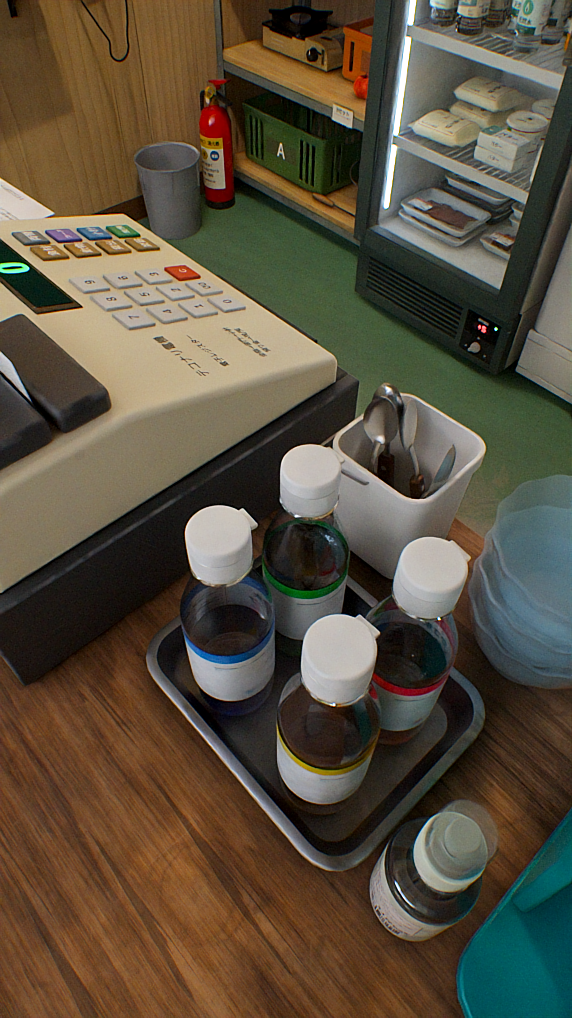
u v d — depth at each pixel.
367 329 2.229
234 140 2.743
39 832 0.434
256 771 0.455
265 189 2.641
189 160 2.509
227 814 0.442
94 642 0.519
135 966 0.390
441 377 2.082
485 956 0.381
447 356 2.146
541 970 0.377
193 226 2.558
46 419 0.409
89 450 0.405
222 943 0.398
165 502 0.479
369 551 0.546
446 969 0.391
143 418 0.421
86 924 0.403
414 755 0.464
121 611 0.519
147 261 0.596
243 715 0.480
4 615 0.426
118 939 0.398
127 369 0.451
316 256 2.502
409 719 0.426
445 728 0.476
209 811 0.443
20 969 0.389
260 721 0.478
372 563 0.555
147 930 0.401
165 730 0.477
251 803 0.447
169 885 0.416
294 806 0.442
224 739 0.466
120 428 0.412
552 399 2.025
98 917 0.405
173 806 0.445
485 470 1.842
